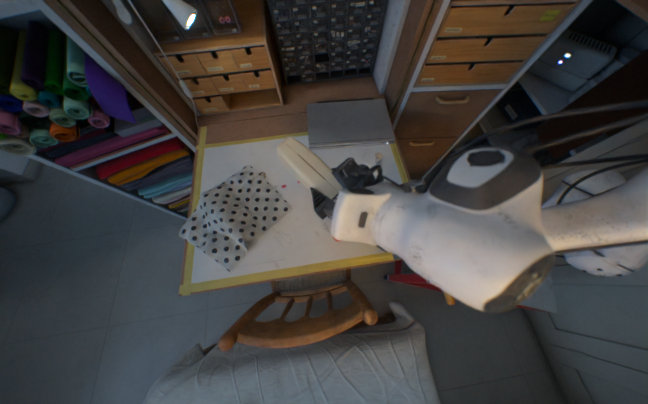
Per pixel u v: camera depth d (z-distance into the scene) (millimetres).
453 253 172
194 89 707
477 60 655
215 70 658
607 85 755
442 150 1124
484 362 1121
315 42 732
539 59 1039
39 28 561
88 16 438
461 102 771
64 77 523
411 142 1037
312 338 427
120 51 504
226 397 689
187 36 616
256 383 705
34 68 497
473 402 1057
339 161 725
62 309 1235
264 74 696
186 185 1008
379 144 745
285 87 870
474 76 708
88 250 1368
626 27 1075
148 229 1420
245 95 841
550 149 963
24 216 1463
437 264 182
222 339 416
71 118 551
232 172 711
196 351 940
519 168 188
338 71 890
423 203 221
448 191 205
